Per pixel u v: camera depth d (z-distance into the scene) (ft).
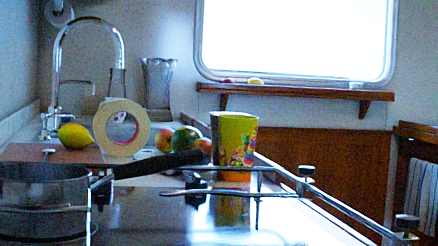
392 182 9.168
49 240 2.221
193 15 8.259
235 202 3.093
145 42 8.156
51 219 2.208
